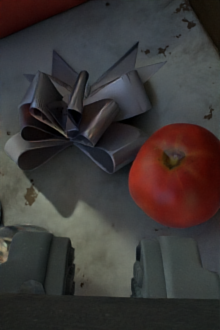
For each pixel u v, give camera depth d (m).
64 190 0.474
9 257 0.116
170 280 0.109
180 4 0.520
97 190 0.467
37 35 0.546
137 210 0.452
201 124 0.468
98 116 0.453
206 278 0.110
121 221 0.451
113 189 0.464
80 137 0.471
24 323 0.052
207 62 0.489
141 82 0.483
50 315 0.053
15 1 0.515
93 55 0.521
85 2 0.548
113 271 0.437
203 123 0.467
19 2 0.518
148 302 0.055
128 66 0.507
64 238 0.124
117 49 0.517
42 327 0.052
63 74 0.520
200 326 0.053
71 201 0.469
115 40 0.522
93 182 0.471
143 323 0.053
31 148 0.465
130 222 0.449
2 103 0.525
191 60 0.494
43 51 0.537
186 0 0.521
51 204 0.472
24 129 0.479
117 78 0.485
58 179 0.480
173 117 0.476
